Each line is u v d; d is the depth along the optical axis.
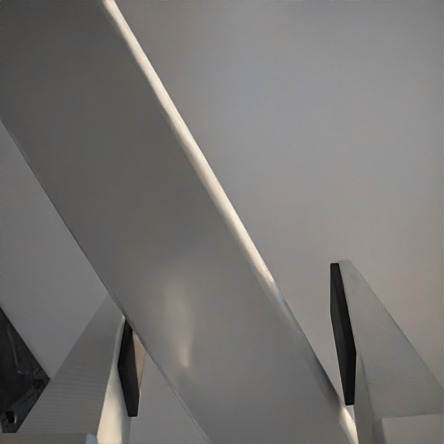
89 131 0.145
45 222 0.275
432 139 0.241
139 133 0.143
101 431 0.135
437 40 0.228
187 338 0.159
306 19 0.233
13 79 0.143
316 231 0.259
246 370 0.159
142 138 0.144
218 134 0.252
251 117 0.248
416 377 0.138
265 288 0.151
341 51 0.235
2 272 0.286
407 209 0.251
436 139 0.240
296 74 0.240
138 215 0.150
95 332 0.160
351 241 0.259
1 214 0.277
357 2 0.228
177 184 0.146
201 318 0.156
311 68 0.239
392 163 0.246
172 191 0.147
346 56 0.235
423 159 0.244
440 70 0.232
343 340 0.157
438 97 0.235
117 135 0.144
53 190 0.151
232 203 0.260
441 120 0.238
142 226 0.151
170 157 0.144
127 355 0.157
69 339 0.293
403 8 0.227
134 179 0.147
